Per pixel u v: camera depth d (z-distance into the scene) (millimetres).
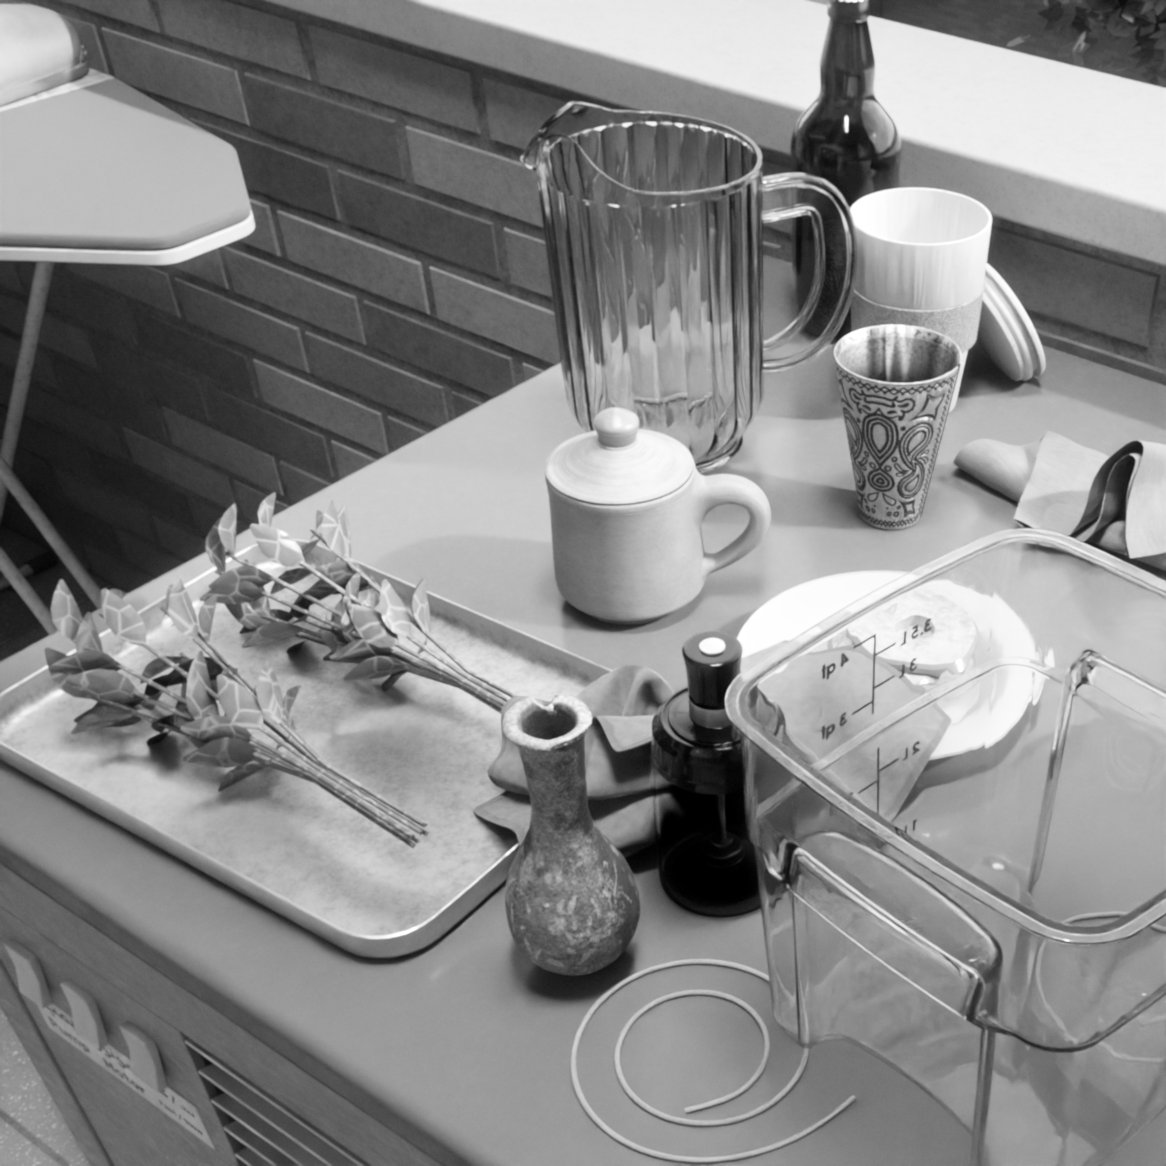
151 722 807
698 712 677
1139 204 1070
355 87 1470
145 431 2083
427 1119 655
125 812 755
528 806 776
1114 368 1174
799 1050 685
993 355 1132
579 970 691
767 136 1213
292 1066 712
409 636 818
